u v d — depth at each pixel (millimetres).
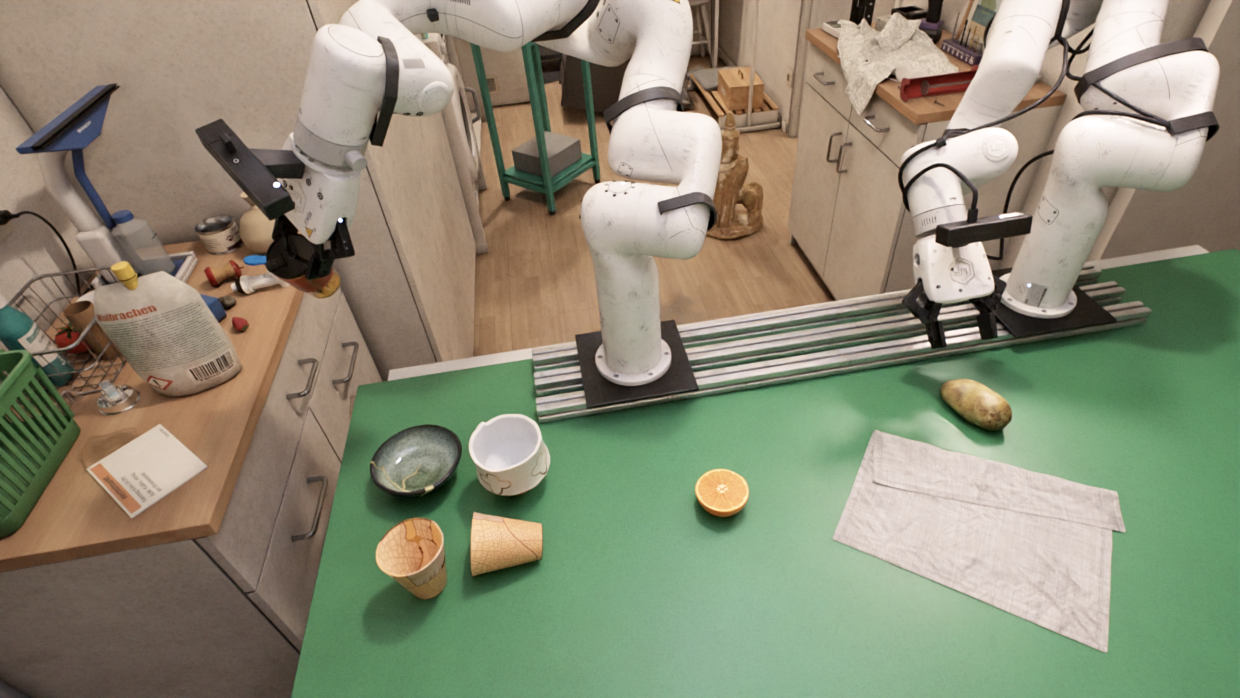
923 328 1125
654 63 883
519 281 2776
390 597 822
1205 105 882
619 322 962
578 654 754
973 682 707
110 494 900
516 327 2542
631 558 842
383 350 1728
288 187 772
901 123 1801
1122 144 906
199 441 970
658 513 891
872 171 2003
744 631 763
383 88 692
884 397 1027
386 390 1107
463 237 2561
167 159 1322
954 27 1984
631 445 984
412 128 1887
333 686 744
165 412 1021
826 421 997
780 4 3523
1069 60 1046
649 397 1011
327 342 1417
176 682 1104
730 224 2913
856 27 2164
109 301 928
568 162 3215
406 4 768
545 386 1060
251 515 997
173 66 1216
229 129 692
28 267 1188
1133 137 901
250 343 1138
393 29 725
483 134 3969
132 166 1320
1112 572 791
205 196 1383
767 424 999
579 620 785
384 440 1022
